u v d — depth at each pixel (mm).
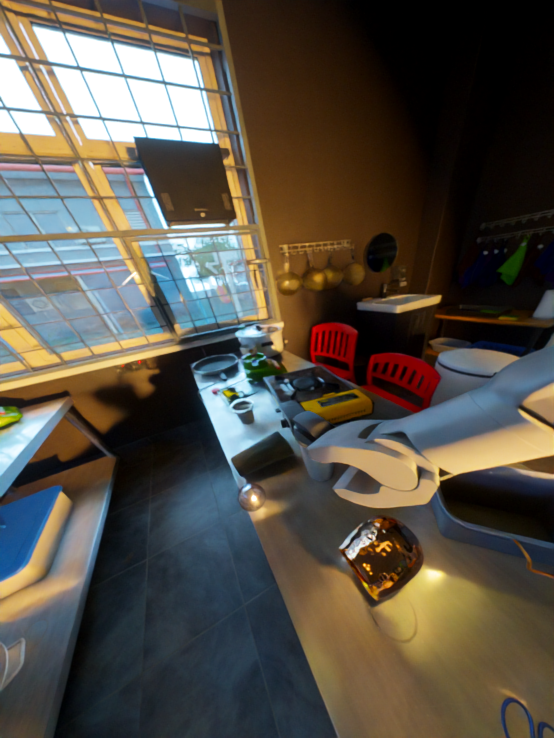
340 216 1467
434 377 1007
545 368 129
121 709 612
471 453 155
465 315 1772
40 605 724
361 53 1112
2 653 596
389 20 1099
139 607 805
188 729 572
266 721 568
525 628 275
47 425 910
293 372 905
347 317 1928
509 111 1399
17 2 672
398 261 1879
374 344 1914
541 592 301
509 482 358
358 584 332
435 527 388
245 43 928
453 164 1473
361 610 306
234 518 1063
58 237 923
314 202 1353
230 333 1470
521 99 1344
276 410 683
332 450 226
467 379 1085
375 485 219
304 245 1453
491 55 1239
